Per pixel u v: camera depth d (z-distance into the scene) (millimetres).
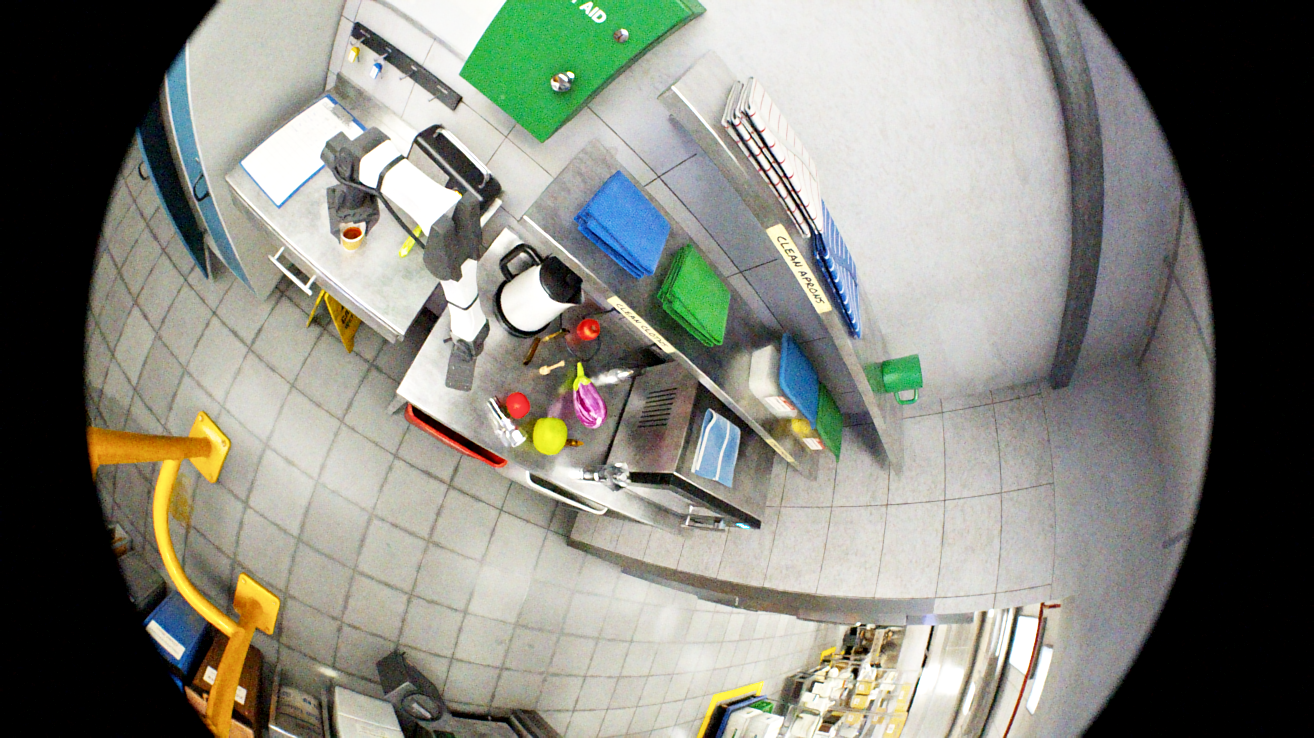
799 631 3779
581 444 992
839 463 1142
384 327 664
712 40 406
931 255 592
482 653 1353
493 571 1546
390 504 1272
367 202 504
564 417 1016
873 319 755
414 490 1372
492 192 697
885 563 831
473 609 1408
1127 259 226
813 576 973
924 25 236
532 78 418
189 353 578
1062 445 535
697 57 440
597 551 1697
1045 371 644
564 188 555
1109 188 180
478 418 836
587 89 426
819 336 938
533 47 368
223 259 668
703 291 724
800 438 1008
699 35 403
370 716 677
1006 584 500
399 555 1236
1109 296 331
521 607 1591
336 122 512
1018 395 731
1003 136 305
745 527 1128
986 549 610
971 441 812
